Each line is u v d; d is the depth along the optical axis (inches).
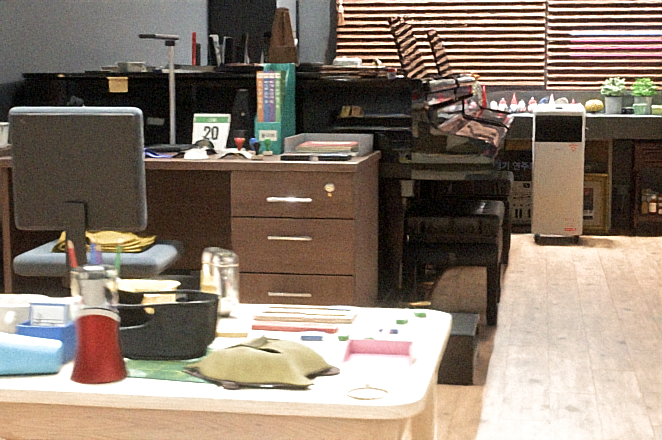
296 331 87.17
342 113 177.03
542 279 240.00
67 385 72.47
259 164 153.13
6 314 81.80
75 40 217.89
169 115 181.39
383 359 78.55
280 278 155.25
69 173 142.50
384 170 179.18
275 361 72.17
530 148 319.14
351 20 322.36
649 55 311.21
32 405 73.44
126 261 145.72
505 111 292.03
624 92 308.61
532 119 301.83
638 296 221.91
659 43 310.05
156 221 178.95
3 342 74.06
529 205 316.28
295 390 71.30
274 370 71.79
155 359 78.29
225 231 177.38
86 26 223.02
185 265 179.01
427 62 320.28
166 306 77.26
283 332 87.07
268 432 71.15
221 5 305.04
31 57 199.24
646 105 304.87
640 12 310.16
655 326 195.95
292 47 181.35
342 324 89.80
